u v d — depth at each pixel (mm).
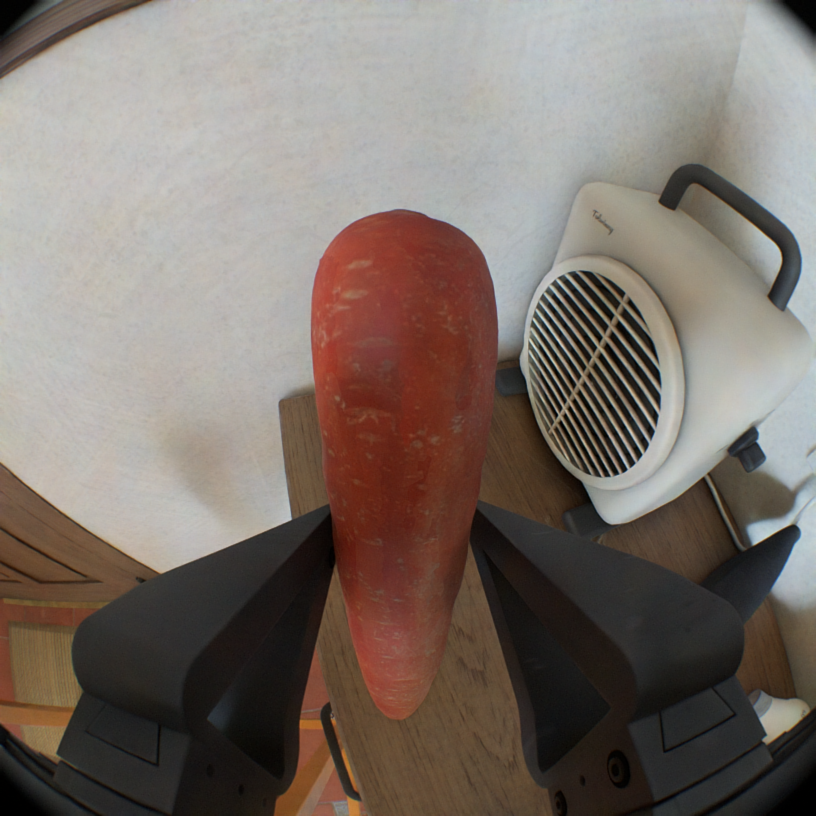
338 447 71
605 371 248
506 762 190
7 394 254
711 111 219
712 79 187
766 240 238
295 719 58
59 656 728
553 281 285
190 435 406
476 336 66
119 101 135
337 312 64
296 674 63
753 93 169
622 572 51
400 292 60
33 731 477
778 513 267
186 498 512
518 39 172
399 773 185
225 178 211
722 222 285
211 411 387
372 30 156
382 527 71
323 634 250
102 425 345
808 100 112
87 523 494
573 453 303
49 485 387
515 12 154
